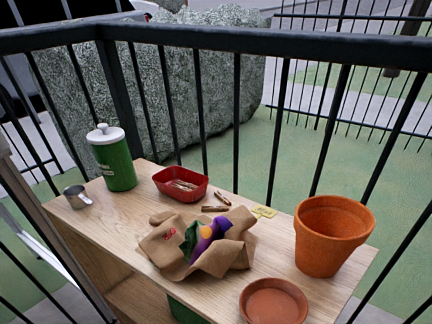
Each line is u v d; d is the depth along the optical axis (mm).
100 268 904
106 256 900
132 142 840
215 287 477
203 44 496
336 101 437
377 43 353
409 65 348
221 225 472
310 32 405
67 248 979
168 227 469
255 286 456
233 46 465
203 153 694
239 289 472
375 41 354
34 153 659
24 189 781
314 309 440
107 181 684
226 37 463
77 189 666
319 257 432
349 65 399
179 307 787
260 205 639
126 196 687
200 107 610
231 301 455
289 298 448
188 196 629
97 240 573
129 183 695
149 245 463
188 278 493
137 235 580
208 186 708
